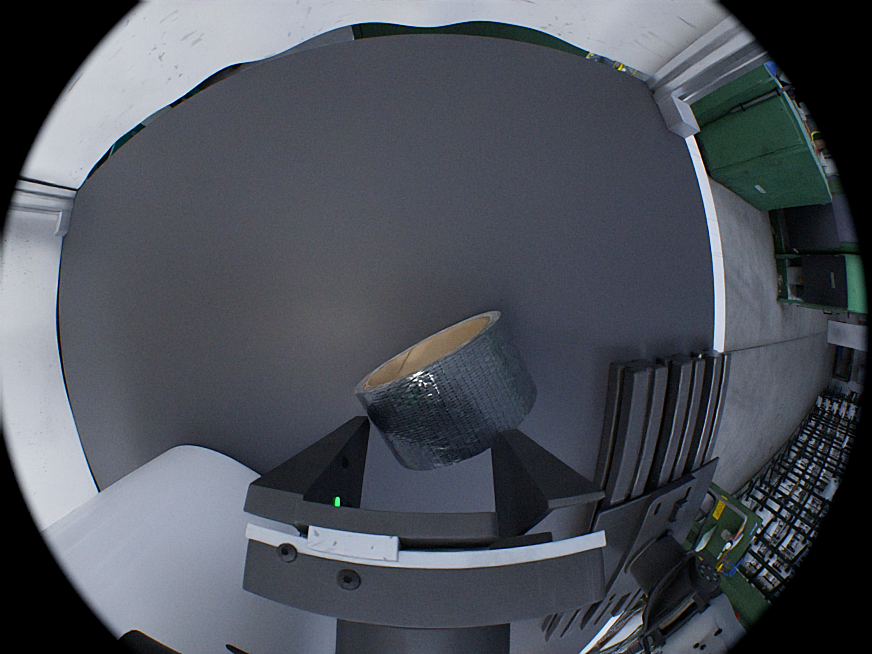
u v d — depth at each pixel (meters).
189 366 0.229
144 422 0.233
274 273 0.224
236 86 0.199
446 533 0.066
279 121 0.209
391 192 0.221
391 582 0.058
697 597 0.080
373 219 0.222
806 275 0.664
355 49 0.202
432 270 0.228
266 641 0.085
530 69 0.209
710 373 0.209
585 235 0.228
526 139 0.218
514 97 0.213
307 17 0.158
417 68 0.208
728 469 1.214
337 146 0.215
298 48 0.893
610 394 0.235
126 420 0.232
